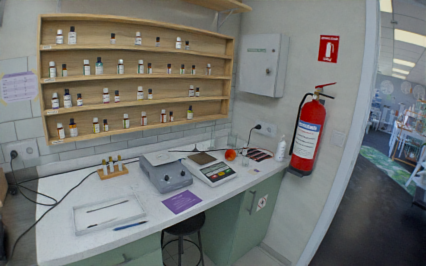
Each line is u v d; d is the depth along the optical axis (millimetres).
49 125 808
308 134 988
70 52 777
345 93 927
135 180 921
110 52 903
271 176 1204
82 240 534
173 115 1271
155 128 1223
